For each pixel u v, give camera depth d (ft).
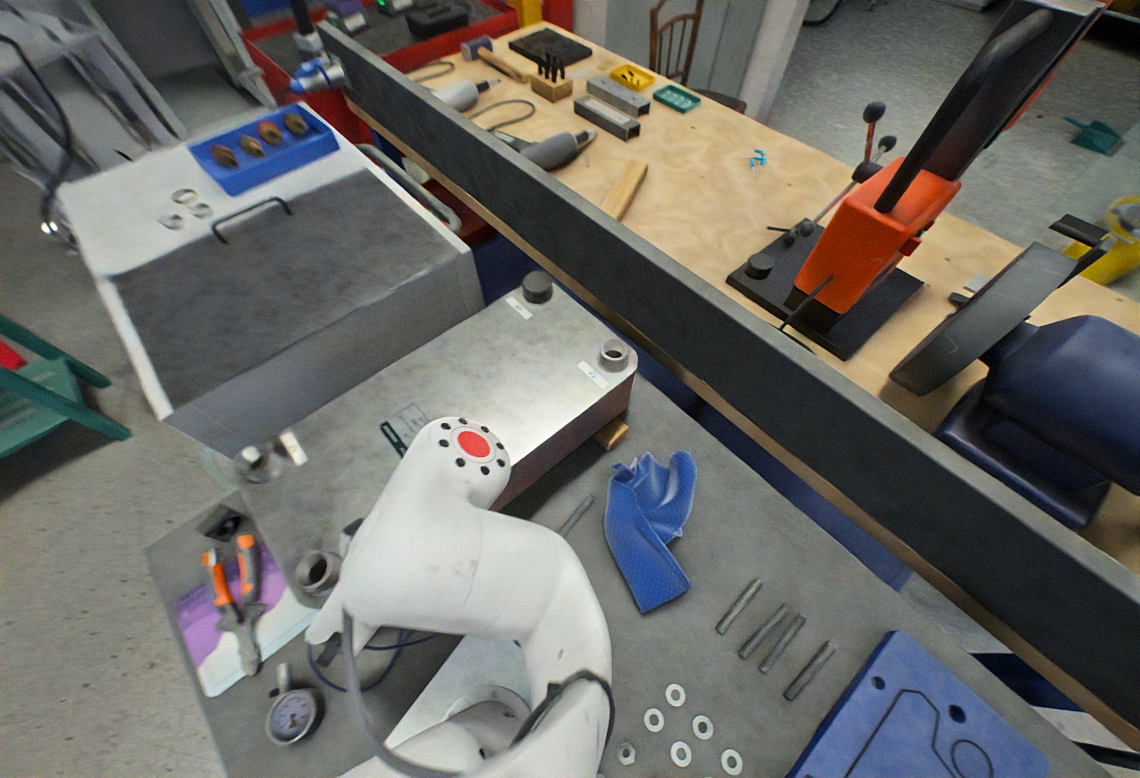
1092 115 8.841
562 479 2.282
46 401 4.548
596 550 2.099
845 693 1.788
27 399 4.901
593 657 0.704
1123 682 1.527
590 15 8.790
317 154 2.880
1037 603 1.603
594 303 2.773
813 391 1.823
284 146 2.991
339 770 1.692
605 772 1.680
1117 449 1.609
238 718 1.780
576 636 0.773
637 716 1.768
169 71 9.082
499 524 0.871
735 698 1.795
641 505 2.129
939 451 1.595
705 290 2.013
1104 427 1.606
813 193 3.205
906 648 1.827
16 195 7.895
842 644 1.888
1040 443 1.844
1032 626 1.680
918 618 1.936
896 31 10.897
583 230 2.398
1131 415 1.551
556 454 2.090
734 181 3.289
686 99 3.893
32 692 4.051
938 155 1.983
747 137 3.587
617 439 2.315
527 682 1.783
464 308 2.751
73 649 4.225
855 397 1.715
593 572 2.049
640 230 3.020
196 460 5.218
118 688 4.060
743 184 3.269
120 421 5.500
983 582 1.734
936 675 1.778
